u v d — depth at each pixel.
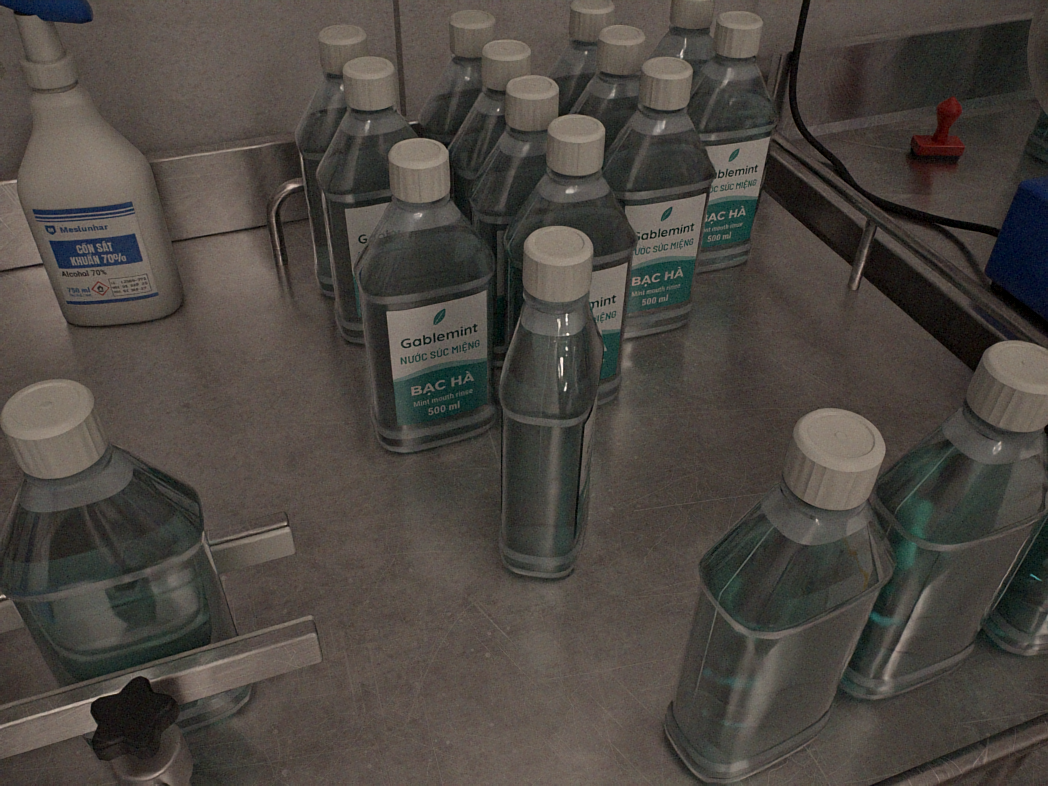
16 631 0.526
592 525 0.592
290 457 0.633
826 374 0.709
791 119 0.987
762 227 0.870
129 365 0.704
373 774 0.467
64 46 0.765
